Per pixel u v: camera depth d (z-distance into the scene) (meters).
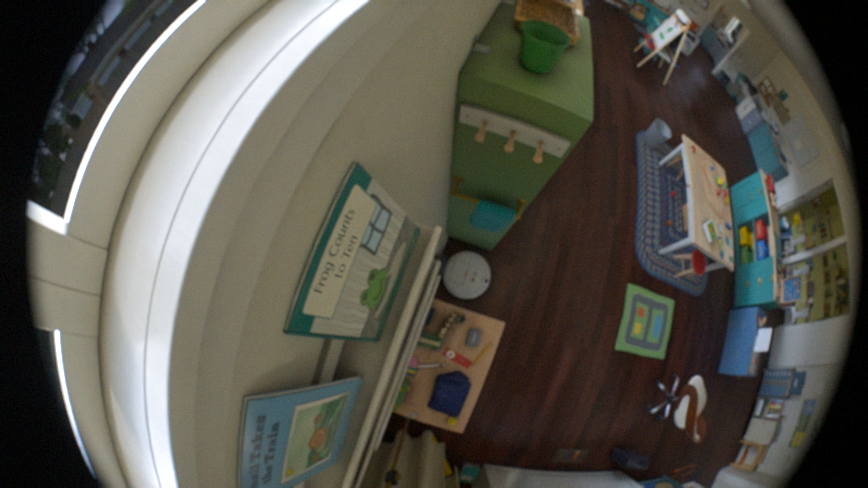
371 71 0.234
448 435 1.686
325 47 0.121
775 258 1.254
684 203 2.182
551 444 1.654
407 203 0.603
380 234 0.358
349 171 0.281
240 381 0.172
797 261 1.474
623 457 1.415
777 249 1.279
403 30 0.225
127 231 0.086
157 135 0.104
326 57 0.127
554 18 0.684
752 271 1.647
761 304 1.398
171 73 0.094
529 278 1.976
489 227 1.273
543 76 0.592
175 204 0.090
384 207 0.351
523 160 0.849
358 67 0.190
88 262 0.058
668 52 2.360
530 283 1.967
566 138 0.664
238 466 0.153
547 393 1.767
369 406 0.372
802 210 1.450
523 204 1.129
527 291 1.953
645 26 3.295
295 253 0.232
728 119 2.768
